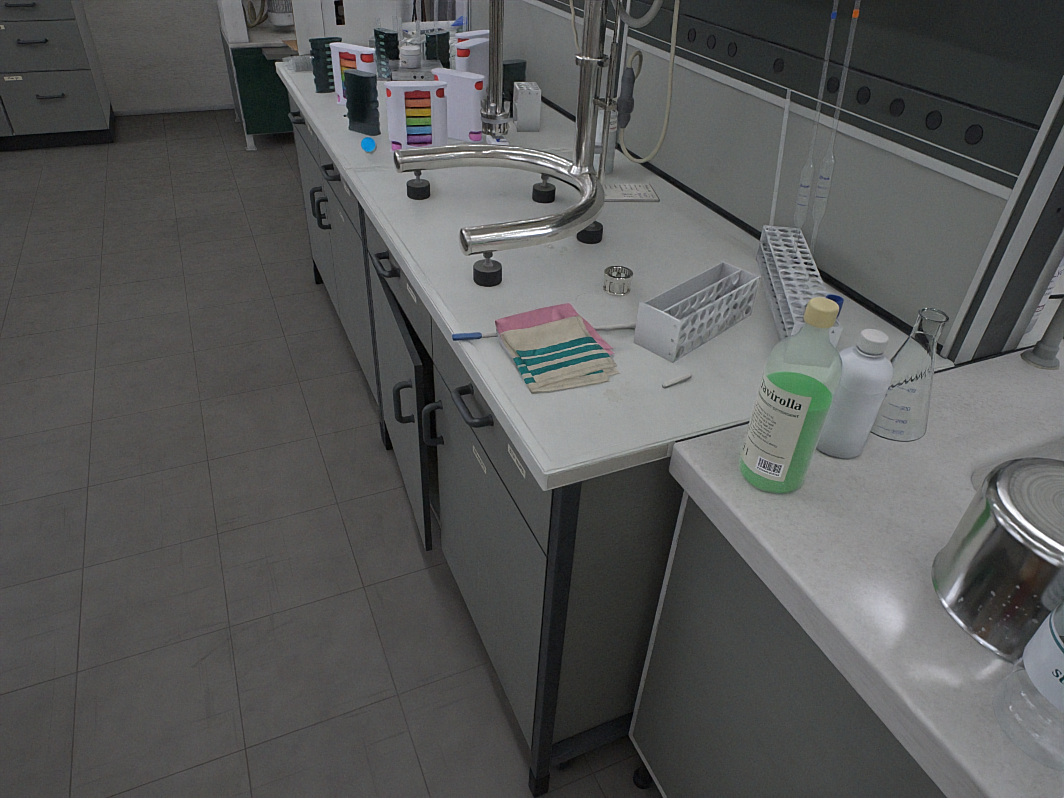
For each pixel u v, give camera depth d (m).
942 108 1.146
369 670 1.715
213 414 2.456
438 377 1.504
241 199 3.947
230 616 1.818
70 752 1.531
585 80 1.465
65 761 1.516
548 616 1.161
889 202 1.275
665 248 1.537
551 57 2.313
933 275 1.225
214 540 2.013
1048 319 1.360
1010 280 1.142
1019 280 1.152
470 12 2.841
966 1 1.077
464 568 1.654
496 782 1.521
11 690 1.636
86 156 4.368
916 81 1.177
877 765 0.816
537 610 1.209
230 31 4.214
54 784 1.478
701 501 0.983
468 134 2.035
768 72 1.469
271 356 2.749
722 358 1.201
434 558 1.997
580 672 1.342
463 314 1.278
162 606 1.832
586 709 1.433
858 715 0.828
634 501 1.115
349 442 2.371
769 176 1.532
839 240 1.395
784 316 1.238
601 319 1.286
